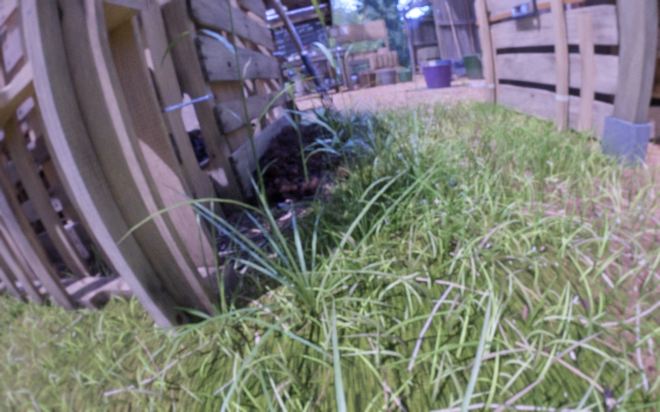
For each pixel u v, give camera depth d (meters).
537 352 0.208
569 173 0.564
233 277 0.461
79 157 0.230
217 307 0.384
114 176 0.274
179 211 0.418
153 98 0.331
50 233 0.444
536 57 0.916
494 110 1.272
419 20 7.254
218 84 0.726
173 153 0.380
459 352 0.261
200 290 0.362
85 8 0.173
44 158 0.523
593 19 0.522
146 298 0.323
